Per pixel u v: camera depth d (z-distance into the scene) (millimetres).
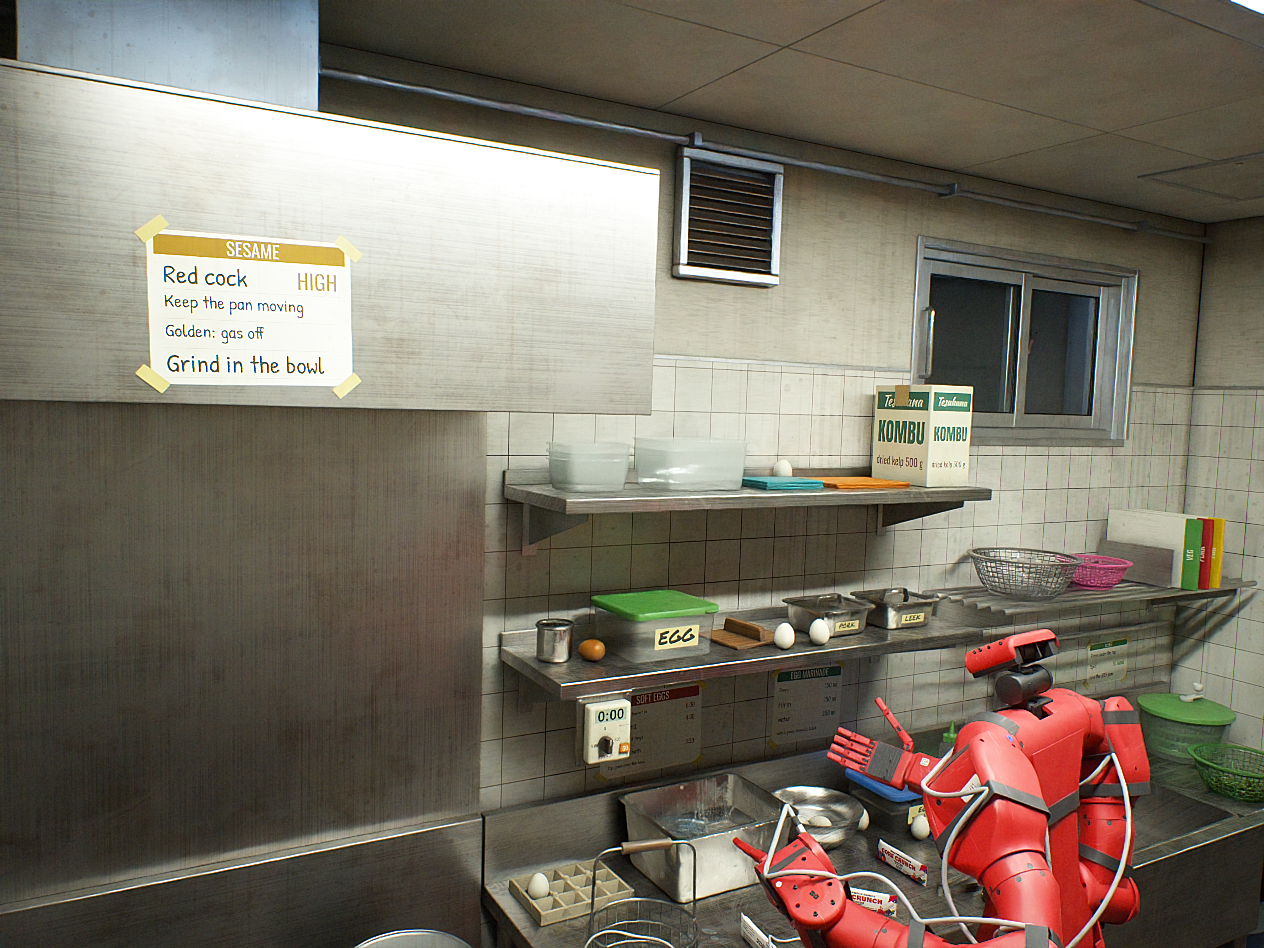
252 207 1114
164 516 1692
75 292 1035
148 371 1074
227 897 1769
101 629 1659
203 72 1291
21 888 1632
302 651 1829
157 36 1261
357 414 1842
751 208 2250
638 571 2185
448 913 1988
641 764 2232
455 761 2002
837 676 2510
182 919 1733
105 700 1671
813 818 2318
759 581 2358
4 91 989
